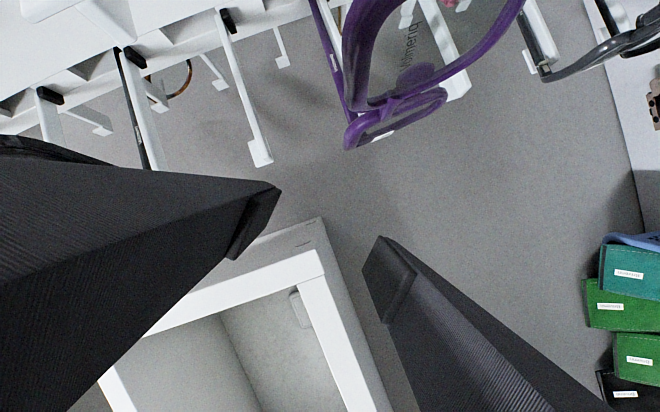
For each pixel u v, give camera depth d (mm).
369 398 227
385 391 424
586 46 412
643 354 390
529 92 413
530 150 421
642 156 404
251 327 414
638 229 442
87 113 263
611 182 432
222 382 354
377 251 84
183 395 279
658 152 379
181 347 305
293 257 213
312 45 392
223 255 56
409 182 415
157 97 276
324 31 185
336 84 184
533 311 443
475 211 424
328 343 221
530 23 189
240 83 177
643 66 357
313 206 411
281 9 195
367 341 432
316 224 336
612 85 411
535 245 433
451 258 428
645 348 387
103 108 383
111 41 166
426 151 412
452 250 427
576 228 435
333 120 402
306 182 407
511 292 438
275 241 317
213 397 325
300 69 394
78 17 141
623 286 383
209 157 397
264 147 176
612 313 406
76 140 384
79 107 254
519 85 412
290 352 421
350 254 419
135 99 176
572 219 433
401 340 54
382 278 71
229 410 344
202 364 329
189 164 396
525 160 421
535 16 182
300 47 391
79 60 169
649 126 379
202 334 352
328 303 218
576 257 439
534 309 442
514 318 442
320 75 396
